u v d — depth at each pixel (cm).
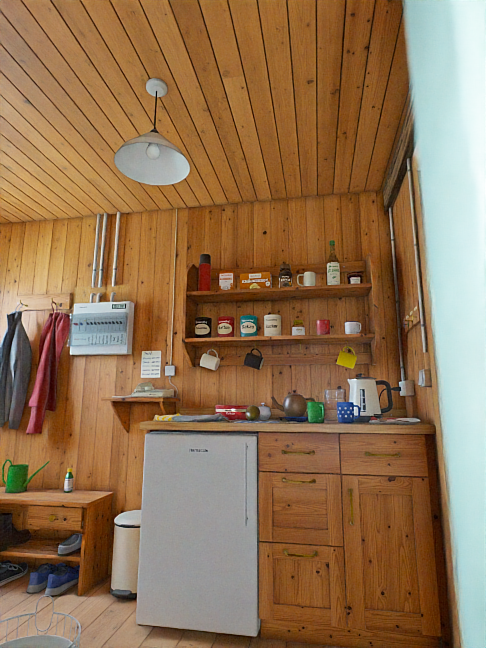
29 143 209.0
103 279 277.2
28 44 151.6
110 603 203.5
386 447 173.4
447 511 152.5
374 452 173.9
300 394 222.4
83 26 144.3
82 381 265.1
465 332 16.5
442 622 159.5
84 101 179.9
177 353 256.9
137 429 251.9
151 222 279.0
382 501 170.3
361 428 173.9
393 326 236.1
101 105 182.2
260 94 175.5
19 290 287.8
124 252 278.3
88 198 264.5
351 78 166.7
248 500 178.0
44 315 280.0
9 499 226.4
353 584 165.6
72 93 175.3
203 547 177.5
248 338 228.4
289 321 247.9
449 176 17.8
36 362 274.0
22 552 222.2
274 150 214.0
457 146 16.7
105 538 236.6
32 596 210.5
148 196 261.6
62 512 219.6
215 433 192.8
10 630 178.8
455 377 17.9
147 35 147.6
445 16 17.7
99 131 199.6
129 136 203.2
